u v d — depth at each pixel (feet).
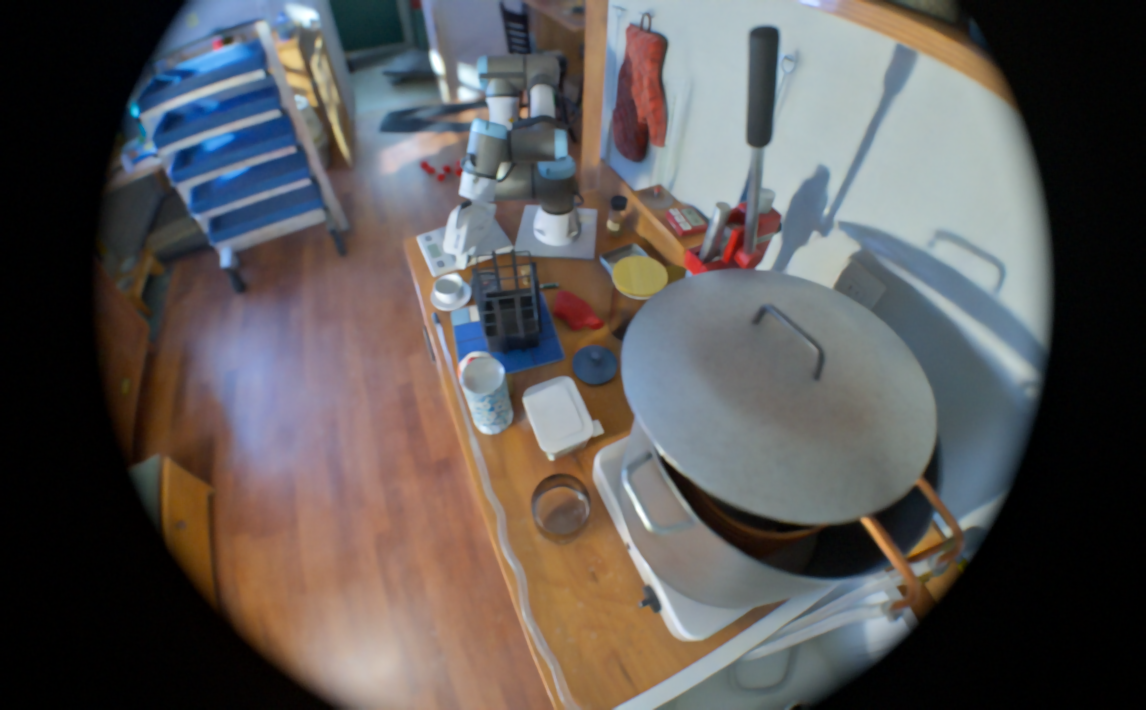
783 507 0.978
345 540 4.385
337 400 5.594
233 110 5.326
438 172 9.551
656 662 1.681
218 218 6.852
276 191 6.380
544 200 3.328
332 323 6.512
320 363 5.995
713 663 1.659
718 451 1.083
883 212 1.679
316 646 3.609
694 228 2.735
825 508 0.962
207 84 4.945
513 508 2.155
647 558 1.656
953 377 1.562
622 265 2.671
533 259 3.465
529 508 2.157
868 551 1.254
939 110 1.333
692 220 2.784
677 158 2.920
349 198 8.851
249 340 6.237
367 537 4.425
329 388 5.717
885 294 1.780
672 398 1.210
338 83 10.414
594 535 2.069
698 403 1.172
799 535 1.284
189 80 4.769
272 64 5.631
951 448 1.626
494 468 2.299
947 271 1.487
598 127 4.861
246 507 4.532
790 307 1.405
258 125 6.635
